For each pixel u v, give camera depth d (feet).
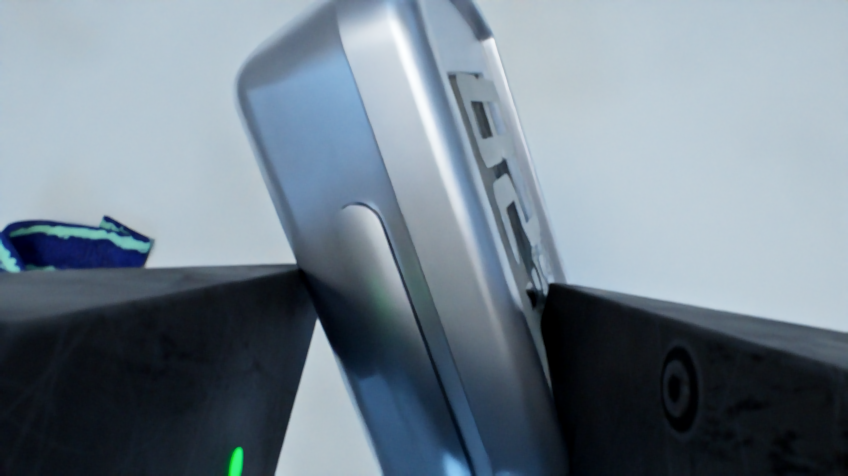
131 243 1.012
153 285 0.176
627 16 0.990
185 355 0.174
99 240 1.006
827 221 0.945
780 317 0.943
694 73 0.975
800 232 0.947
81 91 1.067
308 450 0.997
